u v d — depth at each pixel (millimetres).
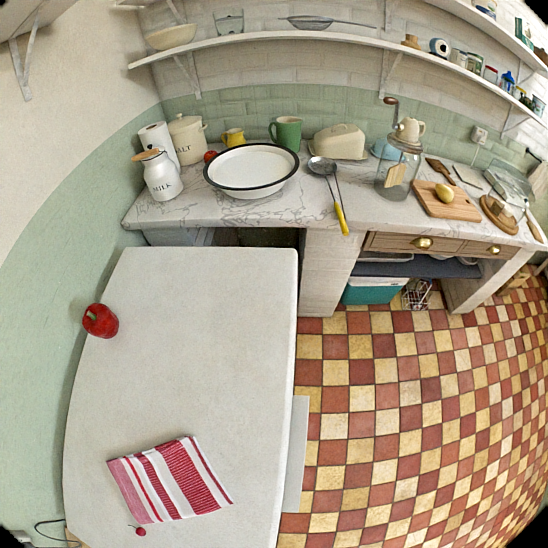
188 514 221
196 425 349
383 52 535
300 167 789
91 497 208
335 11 431
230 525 218
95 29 289
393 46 383
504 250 636
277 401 372
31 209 339
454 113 647
